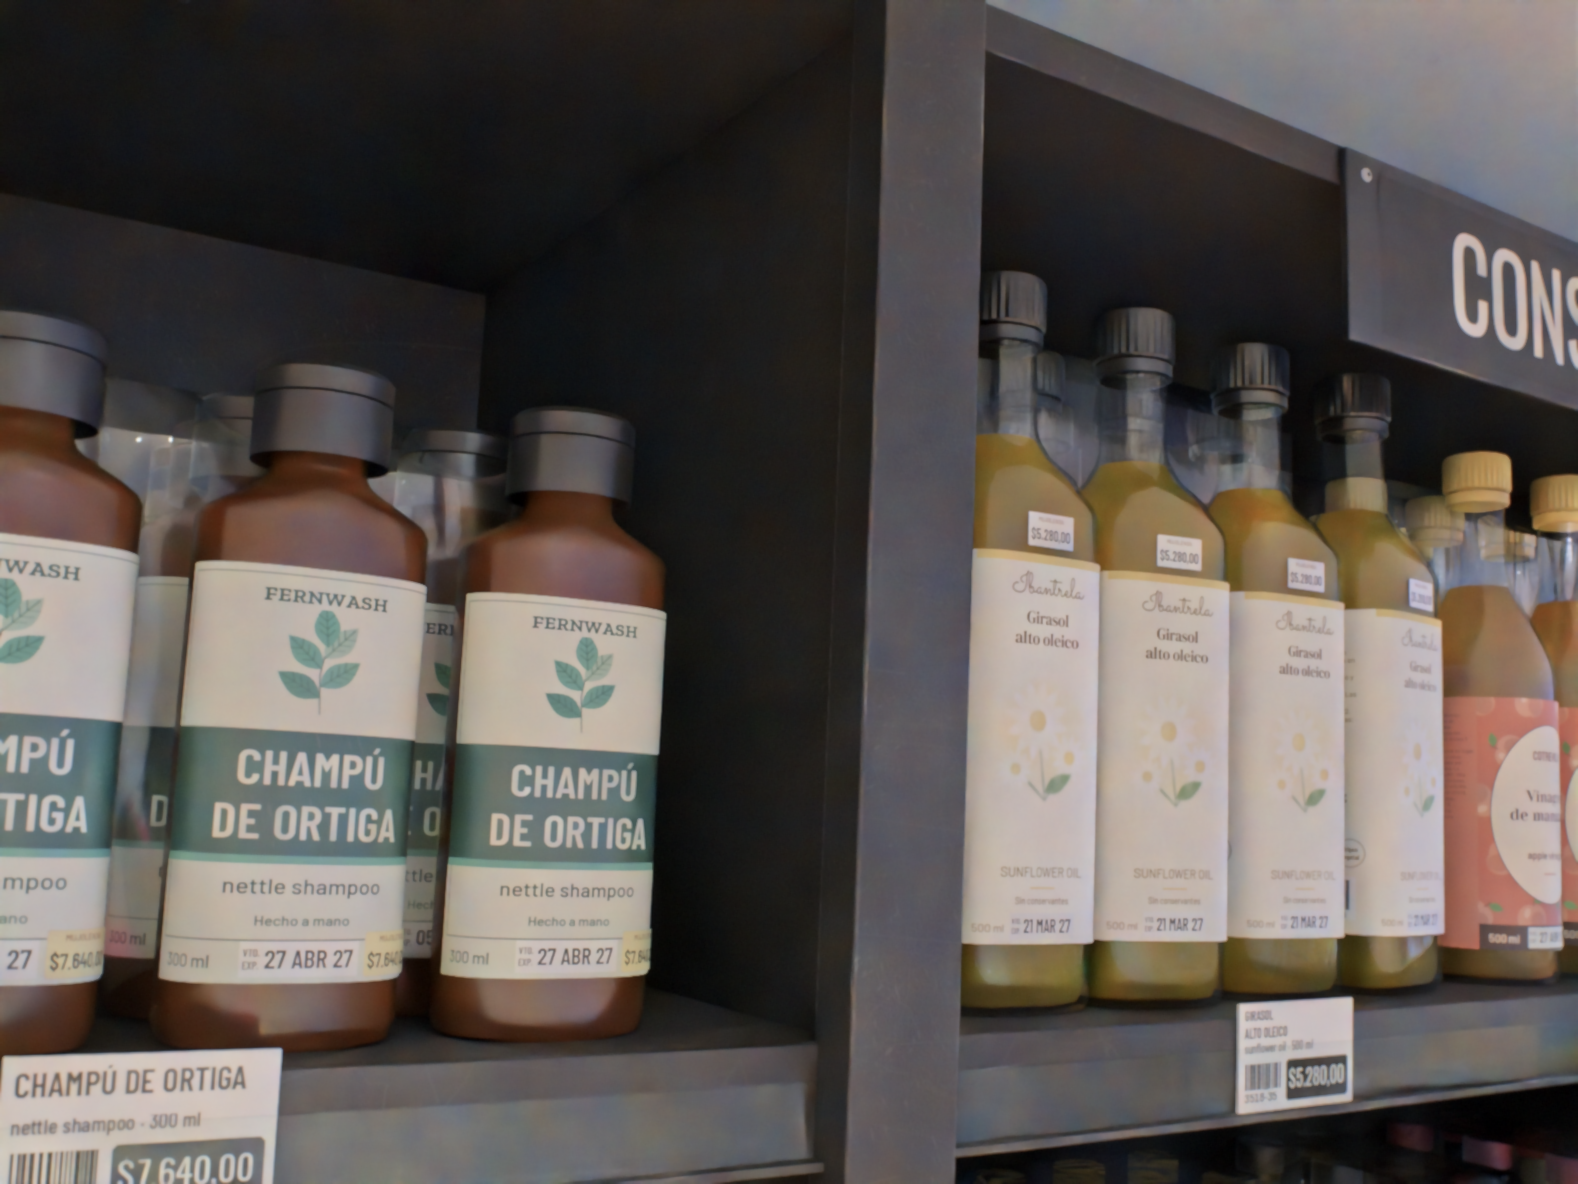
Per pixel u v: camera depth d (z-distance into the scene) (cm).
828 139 52.2
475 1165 39.1
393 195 67.8
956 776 46.3
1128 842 55.6
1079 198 64.9
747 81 55.6
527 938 42.7
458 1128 38.9
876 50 48.1
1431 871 64.4
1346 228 61.6
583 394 68.2
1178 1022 52.6
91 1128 34.2
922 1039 44.8
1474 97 82.4
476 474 48.7
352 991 40.1
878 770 44.8
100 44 54.3
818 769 48.5
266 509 40.1
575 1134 40.6
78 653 37.5
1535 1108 111.3
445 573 47.7
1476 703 69.5
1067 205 65.8
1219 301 77.0
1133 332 60.3
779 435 52.9
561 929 43.2
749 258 56.2
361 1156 37.6
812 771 48.7
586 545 44.7
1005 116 57.5
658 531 60.2
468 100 58.0
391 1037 42.3
